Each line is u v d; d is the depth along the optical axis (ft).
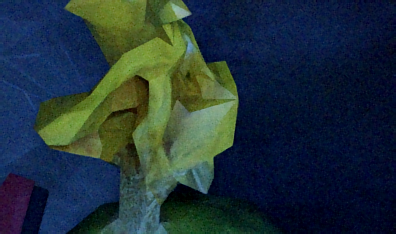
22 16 0.440
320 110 0.446
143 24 0.391
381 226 0.489
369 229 0.492
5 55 0.457
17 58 0.457
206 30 0.427
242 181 0.485
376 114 0.441
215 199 0.450
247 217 0.446
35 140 0.492
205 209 0.434
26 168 0.507
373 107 0.439
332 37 0.417
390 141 0.451
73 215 0.525
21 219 0.430
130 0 0.388
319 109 0.445
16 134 0.491
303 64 0.430
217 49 0.433
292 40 0.422
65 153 0.494
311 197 0.484
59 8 0.433
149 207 0.406
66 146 0.417
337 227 0.495
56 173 0.506
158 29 0.383
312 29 0.416
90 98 0.390
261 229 0.444
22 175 0.511
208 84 0.410
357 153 0.459
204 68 0.410
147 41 0.395
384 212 0.482
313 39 0.420
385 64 0.422
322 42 0.420
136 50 0.390
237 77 0.441
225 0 0.414
